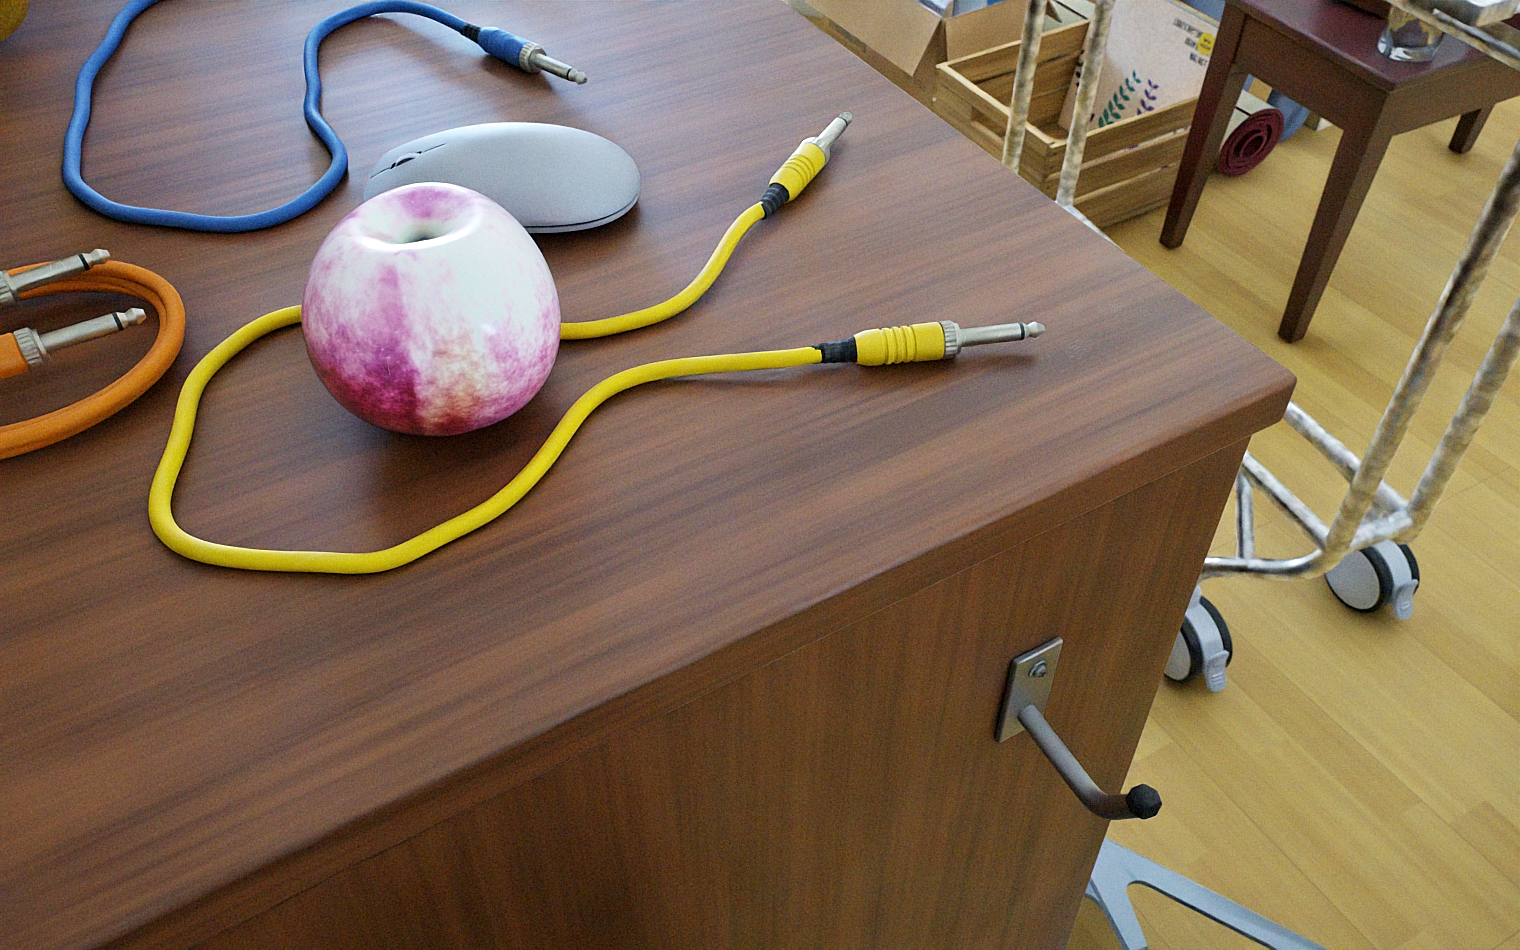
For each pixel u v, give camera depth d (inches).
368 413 15.26
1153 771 61.88
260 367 17.25
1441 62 72.87
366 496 15.49
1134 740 22.85
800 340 17.65
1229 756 62.51
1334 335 85.90
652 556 14.77
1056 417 16.48
